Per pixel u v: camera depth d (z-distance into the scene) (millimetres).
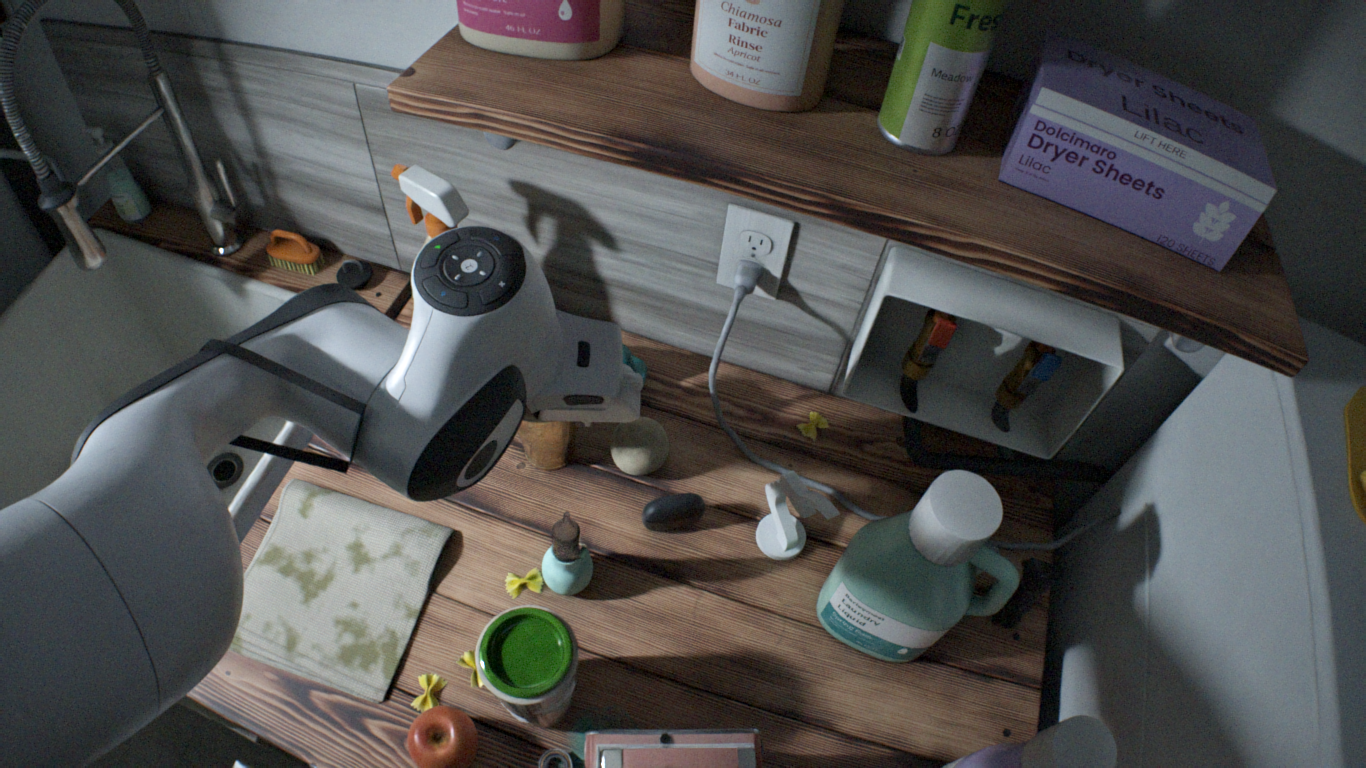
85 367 1115
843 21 601
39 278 979
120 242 1037
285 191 982
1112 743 472
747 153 479
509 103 493
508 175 840
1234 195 417
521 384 504
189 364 395
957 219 459
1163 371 763
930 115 471
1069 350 684
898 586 639
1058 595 852
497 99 495
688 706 707
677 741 579
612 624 751
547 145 498
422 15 716
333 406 462
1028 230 460
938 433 927
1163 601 616
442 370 454
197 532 289
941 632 668
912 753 697
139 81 892
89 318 1100
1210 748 467
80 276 1059
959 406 842
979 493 579
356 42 764
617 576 783
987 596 648
